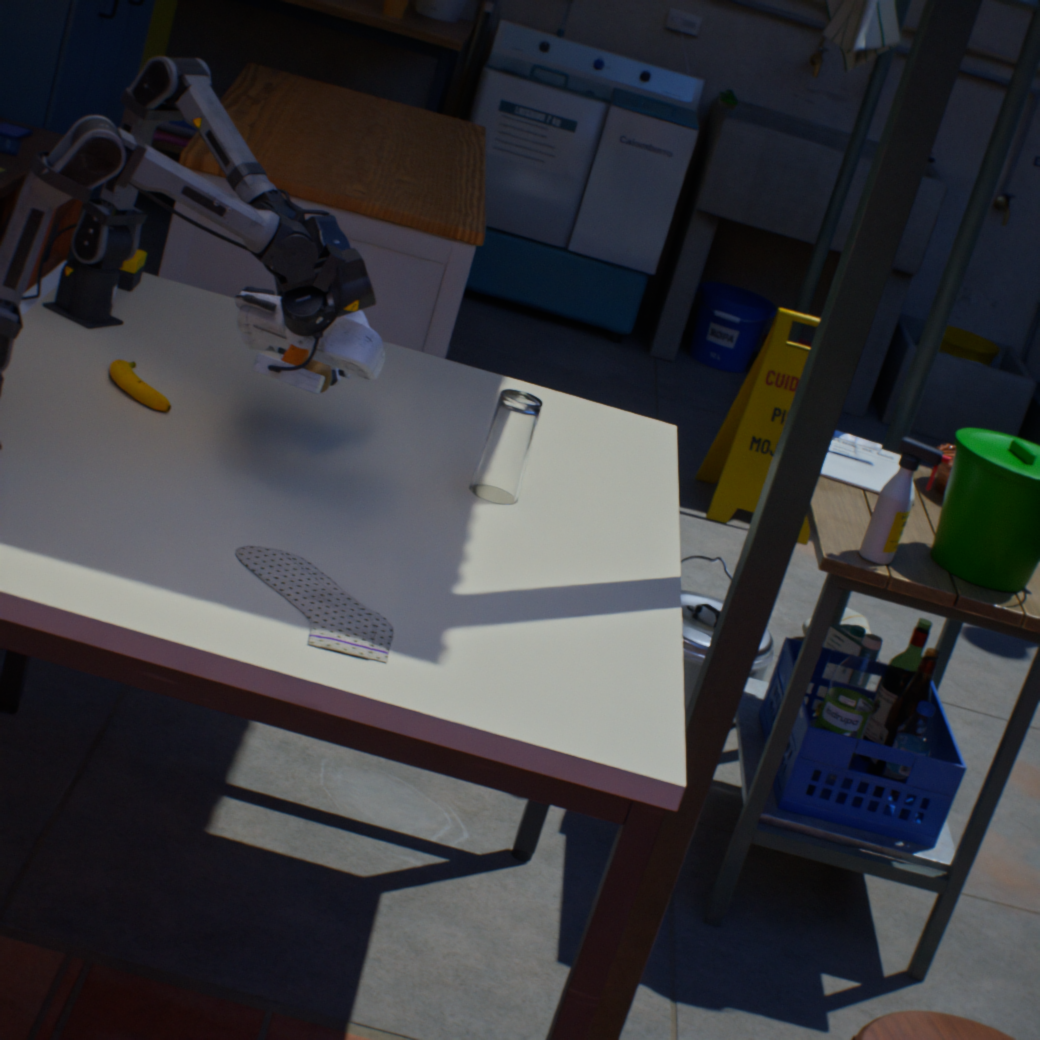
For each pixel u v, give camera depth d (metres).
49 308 3.180
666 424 3.532
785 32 7.431
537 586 2.690
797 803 3.724
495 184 7.161
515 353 6.876
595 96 7.380
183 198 2.555
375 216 4.221
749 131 6.994
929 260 7.675
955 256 4.172
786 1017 3.517
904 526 3.504
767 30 7.432
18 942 3.105
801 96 7.503
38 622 2.252
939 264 7.678
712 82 7.503
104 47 5.055
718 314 7.299
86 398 2.867
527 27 7.378
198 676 2.272
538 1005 3.347
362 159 4.585
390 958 3.355
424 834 3.763
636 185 7.138
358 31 6.958
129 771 3.673
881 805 3.727
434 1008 3.257
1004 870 4.283
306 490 2.777
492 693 2.353
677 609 2.753
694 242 7.178
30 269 2.544
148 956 3.168
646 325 7.726
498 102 7.068
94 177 2.495
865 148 7.509
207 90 3.014
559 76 7.368
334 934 3.374
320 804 3.758
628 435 3.412
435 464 3.017
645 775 2.269
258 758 3.852
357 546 2.646
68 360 2.992
